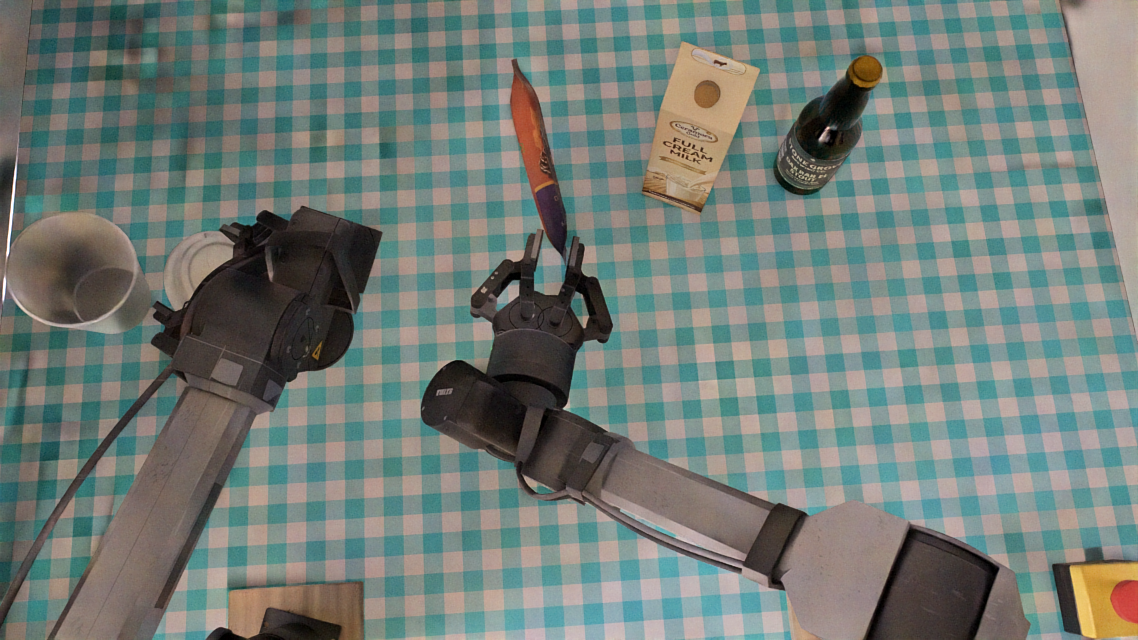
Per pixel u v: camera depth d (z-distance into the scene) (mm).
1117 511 894
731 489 547
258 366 491
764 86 1008
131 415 470
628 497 585
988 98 1006
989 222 969
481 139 989
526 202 971
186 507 466
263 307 501
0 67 959
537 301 769
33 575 870
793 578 493
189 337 486
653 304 943
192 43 1016
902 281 952
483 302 762
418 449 904
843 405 918
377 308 940
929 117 1000
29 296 650
